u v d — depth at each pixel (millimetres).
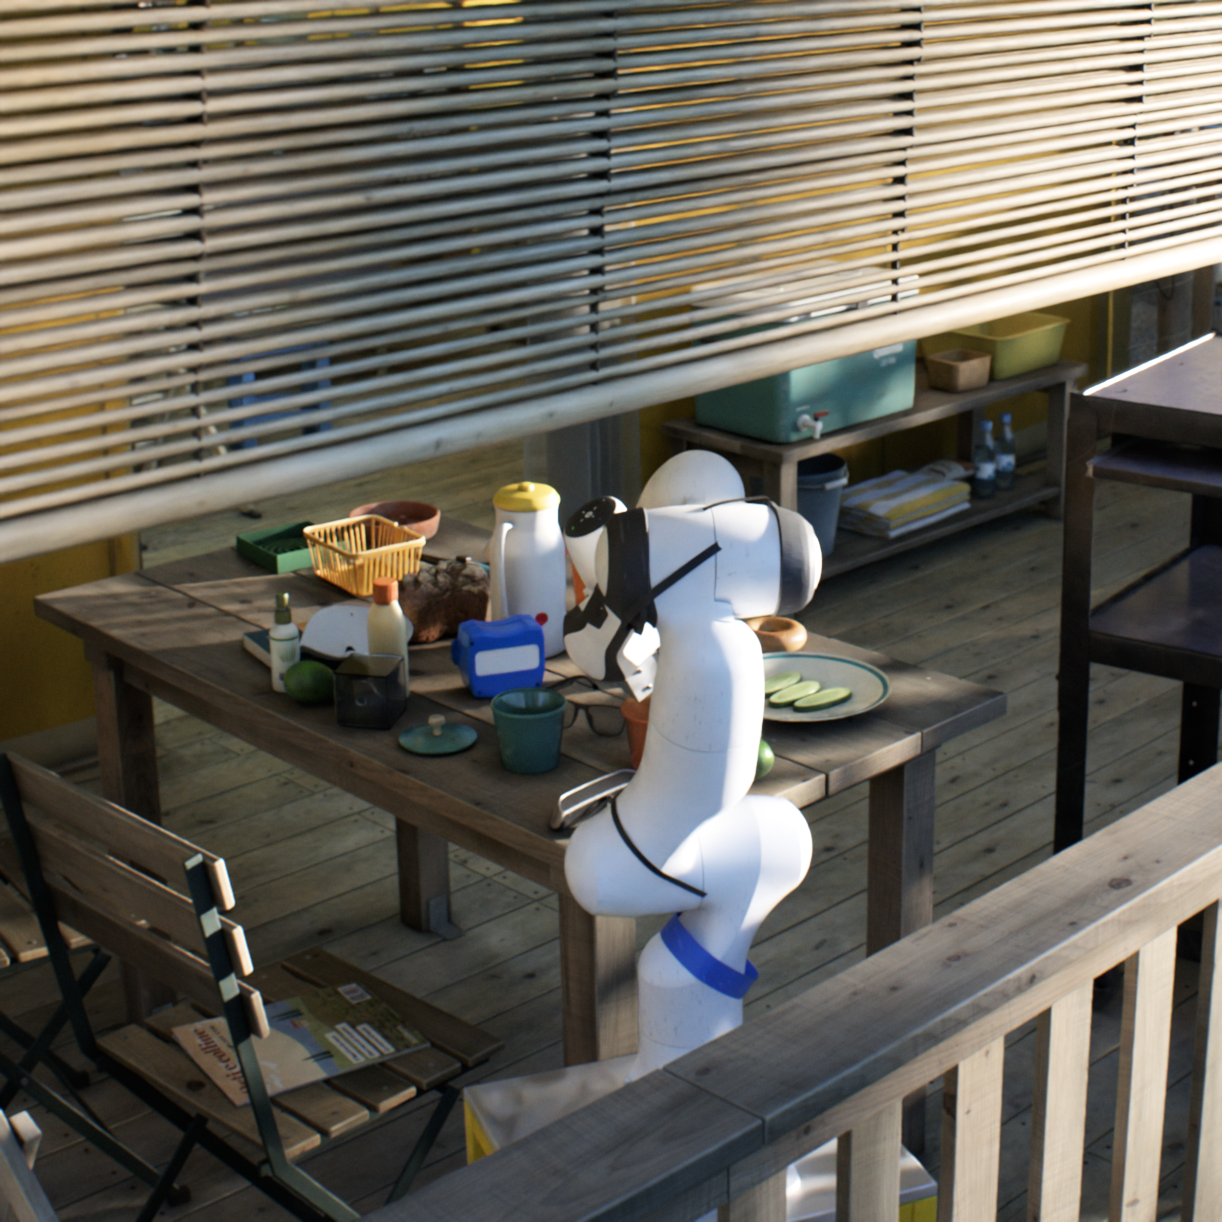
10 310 1277
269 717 3010
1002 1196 3129
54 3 1240
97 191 1291
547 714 2792
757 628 3276
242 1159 2892
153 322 1340
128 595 3470
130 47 1289
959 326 1937
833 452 6388
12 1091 2910
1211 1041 2421
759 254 1734
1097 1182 3158
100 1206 3060
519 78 1515
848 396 5663
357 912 4021
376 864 4221
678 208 1661
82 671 4649
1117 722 4932
